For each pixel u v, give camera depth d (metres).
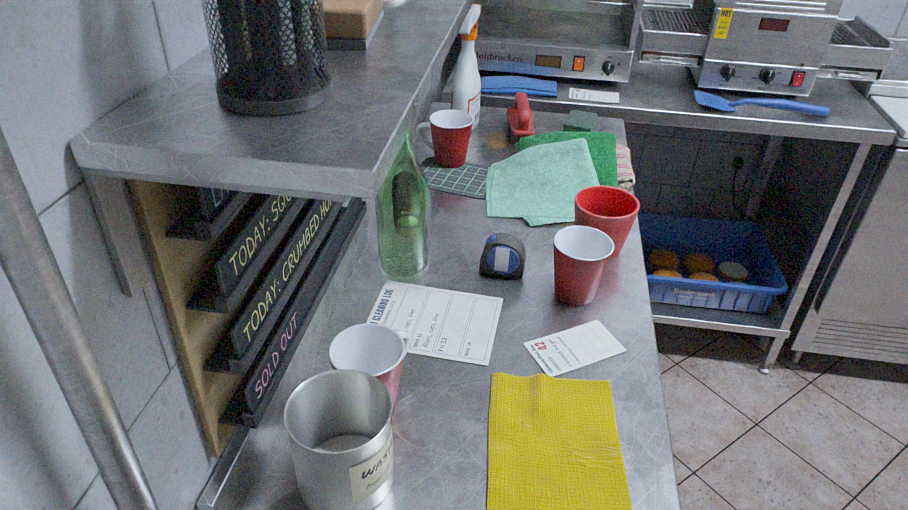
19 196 0.310
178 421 0.580
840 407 2.020
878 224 1.722
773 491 1.765
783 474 1.811
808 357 2.199
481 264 1.040
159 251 0.498
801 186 2.123
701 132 2.373
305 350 0.850
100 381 0.387
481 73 1.808
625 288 1.034
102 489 0.480
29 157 0.375
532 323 0.958
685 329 2.296
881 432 1.945
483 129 1.506
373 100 0.465
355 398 0.734
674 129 2.381
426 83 0.516
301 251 0.712
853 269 1.812
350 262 1.022
